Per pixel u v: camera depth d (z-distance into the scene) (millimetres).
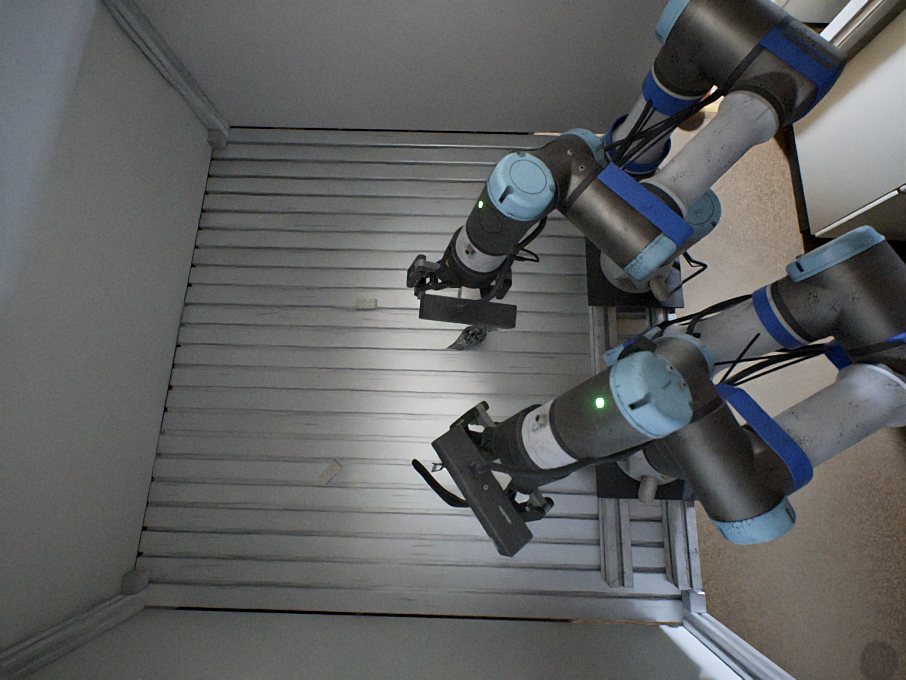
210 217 866
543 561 714
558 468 329
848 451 1473
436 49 716
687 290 1613
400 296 825
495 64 742
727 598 1367
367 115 873
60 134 563
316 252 847
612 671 554
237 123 908
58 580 577
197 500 738
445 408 774
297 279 834
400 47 714
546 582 707
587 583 706
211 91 821
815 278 395
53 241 557
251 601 701
